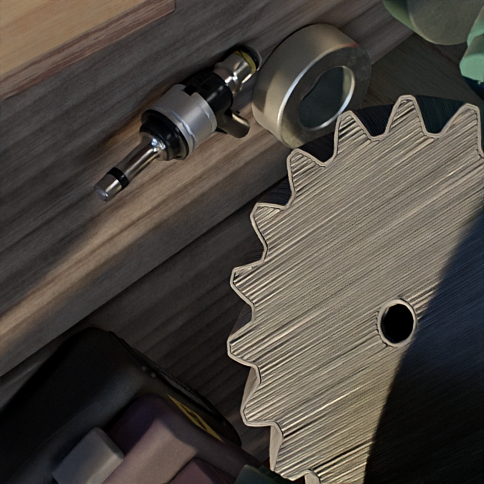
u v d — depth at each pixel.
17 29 0.350
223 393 0.583
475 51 0.158
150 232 0.473
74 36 0.365
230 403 0.593
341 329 0.174
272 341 0.181
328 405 0.174
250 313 0.186
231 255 0.518
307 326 0.177
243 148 0.479
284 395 0.179
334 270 0.175
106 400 0.463
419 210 0.166
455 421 0.161
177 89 0.422
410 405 0.165
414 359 0.165
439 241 0.164
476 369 0.159
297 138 0.468
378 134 0.172
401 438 0.166
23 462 0.463
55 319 0.468
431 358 0.164
